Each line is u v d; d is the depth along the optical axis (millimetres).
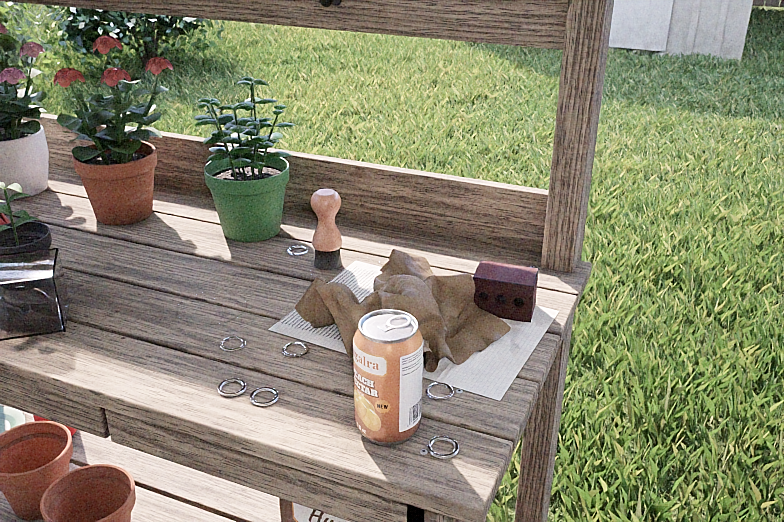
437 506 698
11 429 1491
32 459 1522
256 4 1154
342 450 748
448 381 846
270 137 1125
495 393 827
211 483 1554
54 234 1184
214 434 780
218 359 888
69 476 1385
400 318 736
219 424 782
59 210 1265
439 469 724
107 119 1153
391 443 746
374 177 1196
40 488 1422
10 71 1218
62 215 1247
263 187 1108
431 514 744
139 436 895
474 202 1145
